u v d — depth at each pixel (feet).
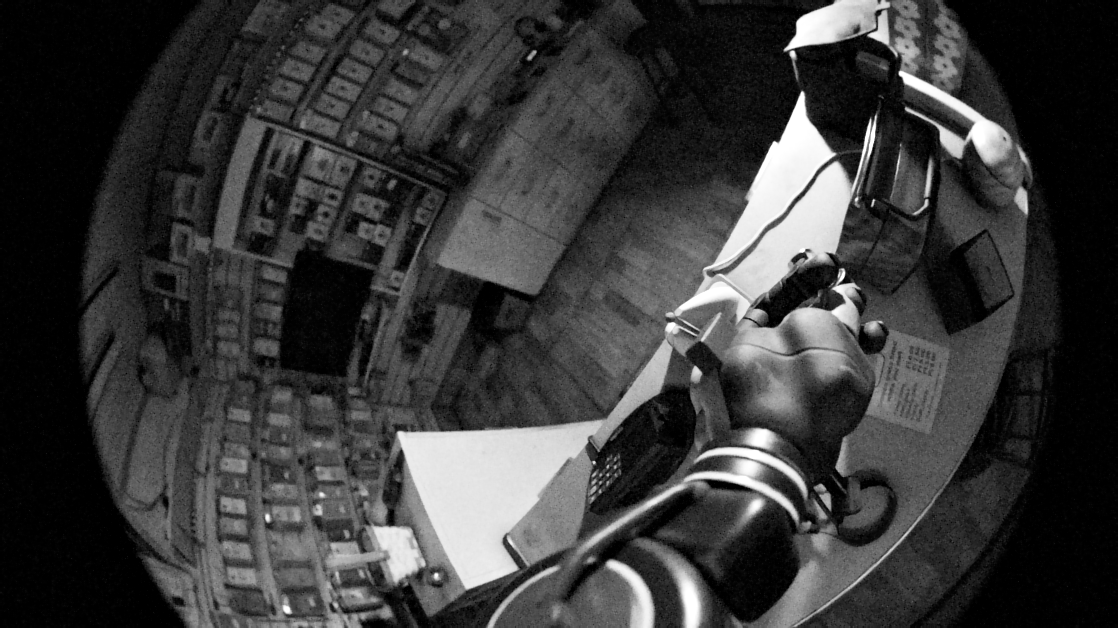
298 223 3.472
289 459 3.464
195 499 1.471
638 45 3.613
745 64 4.363
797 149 0.985
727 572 0.188
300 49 1.914
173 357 2.241
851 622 1.413
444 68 3.806
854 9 0.272
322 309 4.293
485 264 5.512
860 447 0.680
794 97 3.664
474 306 6.828
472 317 7.448
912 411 0.556
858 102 0.581
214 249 2.643
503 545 1.662
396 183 4.268
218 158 1.849
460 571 1.315
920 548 1.214
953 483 0.997
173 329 2.007
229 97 1.385
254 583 1.291
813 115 0.876
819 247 0.913
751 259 1.107
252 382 4.048
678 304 4.856
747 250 1.123
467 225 4.851
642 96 5.181
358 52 2.599
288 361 4.182
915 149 0.371
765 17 3.899
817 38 0.481
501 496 2.075
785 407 0.337
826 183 0.894
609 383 5.429
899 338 0.646
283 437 3.667
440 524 1.555
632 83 4.864
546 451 2.898
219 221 2.309
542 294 6.993
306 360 4.462
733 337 0.475
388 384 6.847
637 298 5.386
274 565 1.877
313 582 2.042
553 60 3.872
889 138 0.435
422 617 2.956
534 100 4.154
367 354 5.416
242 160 2.180
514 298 6.659
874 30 0.245
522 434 2.944
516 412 6.844
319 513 3.113
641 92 5.105
